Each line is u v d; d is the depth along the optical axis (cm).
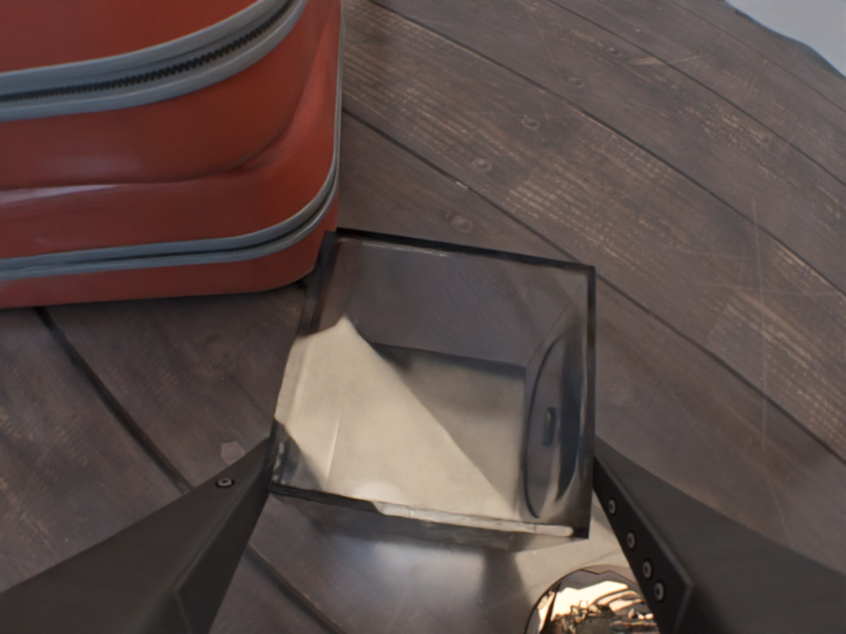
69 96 10.0
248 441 19.9
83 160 12.1
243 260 19.0
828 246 26.3
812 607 6.2
